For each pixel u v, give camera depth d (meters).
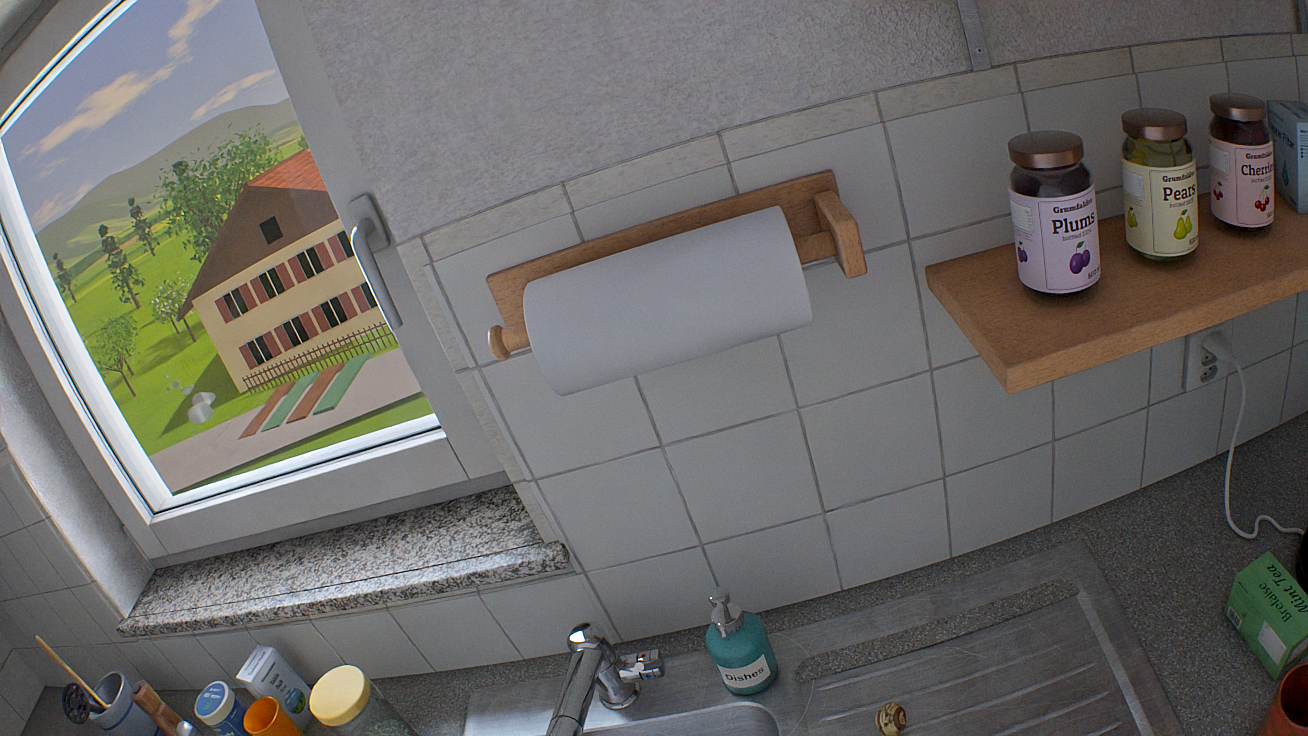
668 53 0.607
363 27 0.580
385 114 0.625
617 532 0.860
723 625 0.739
